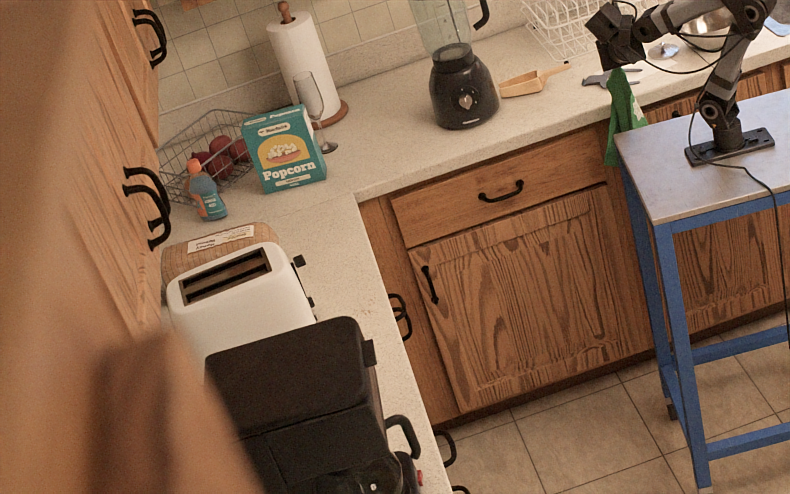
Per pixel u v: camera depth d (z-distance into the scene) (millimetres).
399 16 3255
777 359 3207
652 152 2575
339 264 2543
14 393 125
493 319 3076
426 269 2947
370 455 1657
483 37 3317
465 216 2901
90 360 272
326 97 3108
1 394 124
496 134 2827
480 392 3192
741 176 2397
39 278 149
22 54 222
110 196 1581
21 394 127
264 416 1617
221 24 3177
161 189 1754
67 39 221
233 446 300
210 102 3274
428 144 2883
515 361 3160
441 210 2880
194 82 3248
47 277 153
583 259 3029
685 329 2516
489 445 3266
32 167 173
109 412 258
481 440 3293
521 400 3357
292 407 1617
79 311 275
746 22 2239
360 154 2941
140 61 2282
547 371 3196
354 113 3149
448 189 2854
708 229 3052
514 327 3101
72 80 209
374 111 3124
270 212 2825
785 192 2339
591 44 3093
